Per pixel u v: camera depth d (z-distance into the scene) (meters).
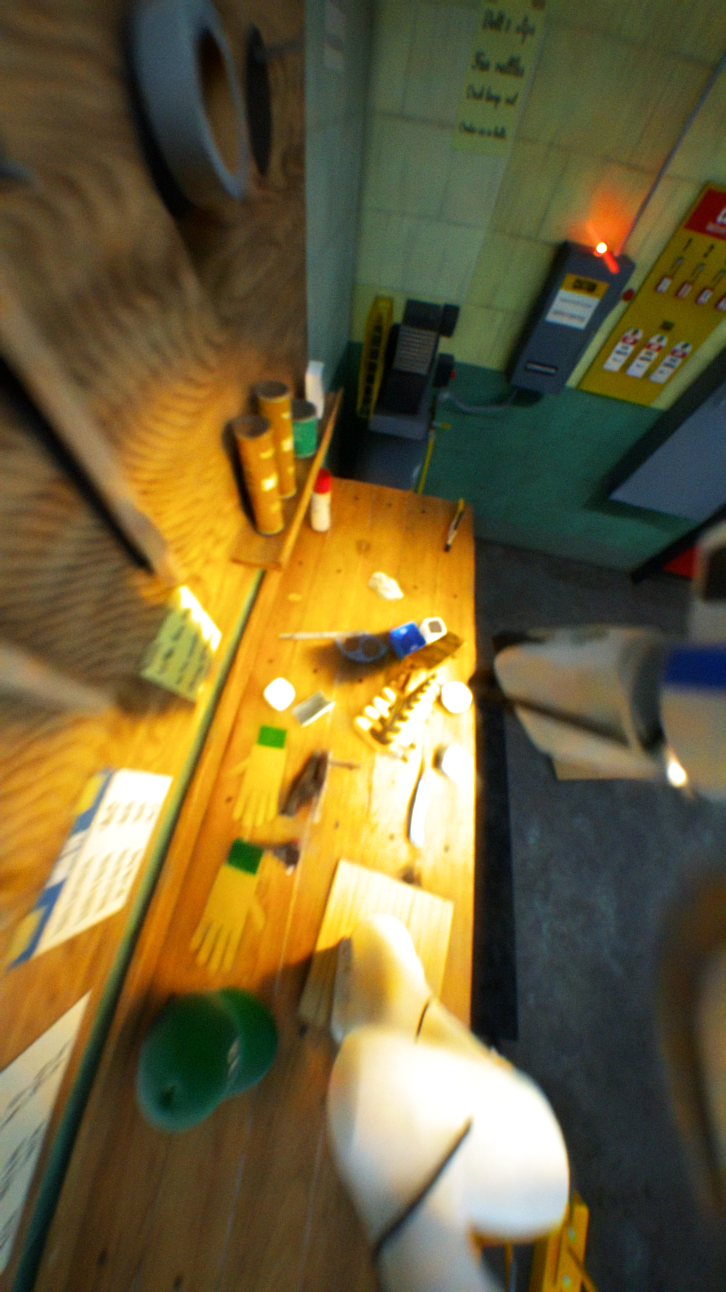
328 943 0.594
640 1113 1.107
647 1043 1.202
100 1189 0.440
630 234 0.981
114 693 0.357
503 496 1.992
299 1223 0.443
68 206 0.196
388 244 1.135
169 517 0.394
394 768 0.755
